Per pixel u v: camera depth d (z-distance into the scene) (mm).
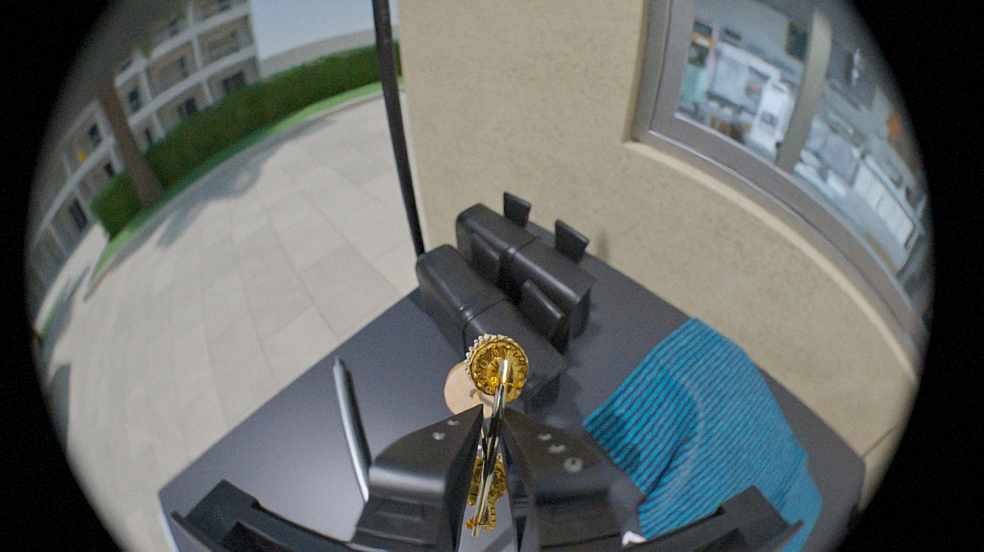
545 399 296
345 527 229
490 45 474
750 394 306
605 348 416
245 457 268
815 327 247
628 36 298
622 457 290
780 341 325
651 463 276
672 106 364
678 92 340
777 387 299
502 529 242
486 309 285
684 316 444
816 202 220
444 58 571
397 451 63
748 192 326
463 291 302
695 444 261
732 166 336
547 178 594
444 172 845
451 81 606
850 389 160
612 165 466
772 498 157
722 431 279
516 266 342
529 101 506
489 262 315
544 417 348
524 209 374
